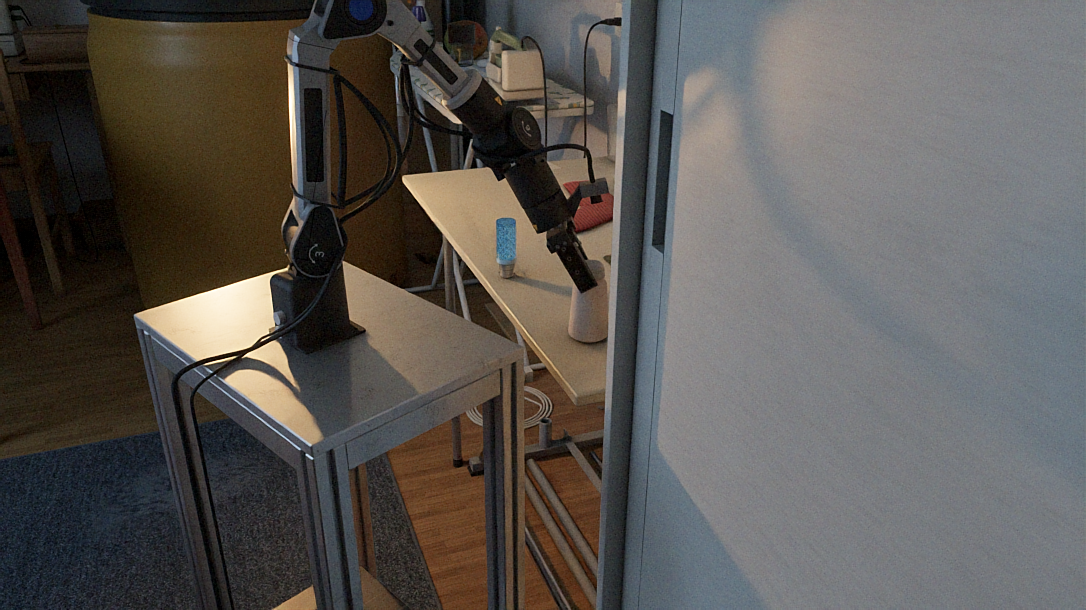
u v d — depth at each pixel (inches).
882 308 22.43
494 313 115.72
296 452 35.27
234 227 104.24
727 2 26.96
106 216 142.65
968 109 18.92
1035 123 17.42
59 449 86.55
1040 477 18.59
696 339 32.11
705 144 29.45
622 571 42.90
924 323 21.11
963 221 19.51
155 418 92.27
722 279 29.72
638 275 35.84
